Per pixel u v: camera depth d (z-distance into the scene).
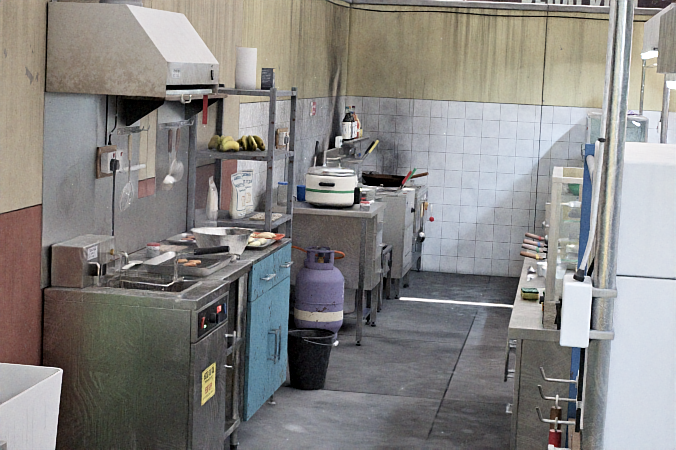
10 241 4.820
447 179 11.892
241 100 8.130
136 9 5.043
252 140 7.318
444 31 11.763
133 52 4.972
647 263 1.983
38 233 5.078
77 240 5.338
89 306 5.118
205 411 5.274
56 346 5.157
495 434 6.649
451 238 11.941
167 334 5.079
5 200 4.753
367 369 7.970
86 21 4.990
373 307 9.295
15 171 4.825
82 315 5.127
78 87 5.021
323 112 10.912
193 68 5.315
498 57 11.710
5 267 4.790
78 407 5.168
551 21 11.604
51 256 5.210
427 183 11.925
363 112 11.953
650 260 1.982
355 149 11.657
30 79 4.906
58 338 5.152
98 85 5.007
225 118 7.774
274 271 6.603
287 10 9.278
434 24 11.771
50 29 5.016
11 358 4.895
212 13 7.344
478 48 11.730
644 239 1.980
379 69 11.891
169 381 5.097
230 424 6.040
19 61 4.796
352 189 8.691
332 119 11.316
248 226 7.038
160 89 4.970
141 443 5.141
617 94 1.891
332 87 11.217
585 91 11.618
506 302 10.552
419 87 11.849
